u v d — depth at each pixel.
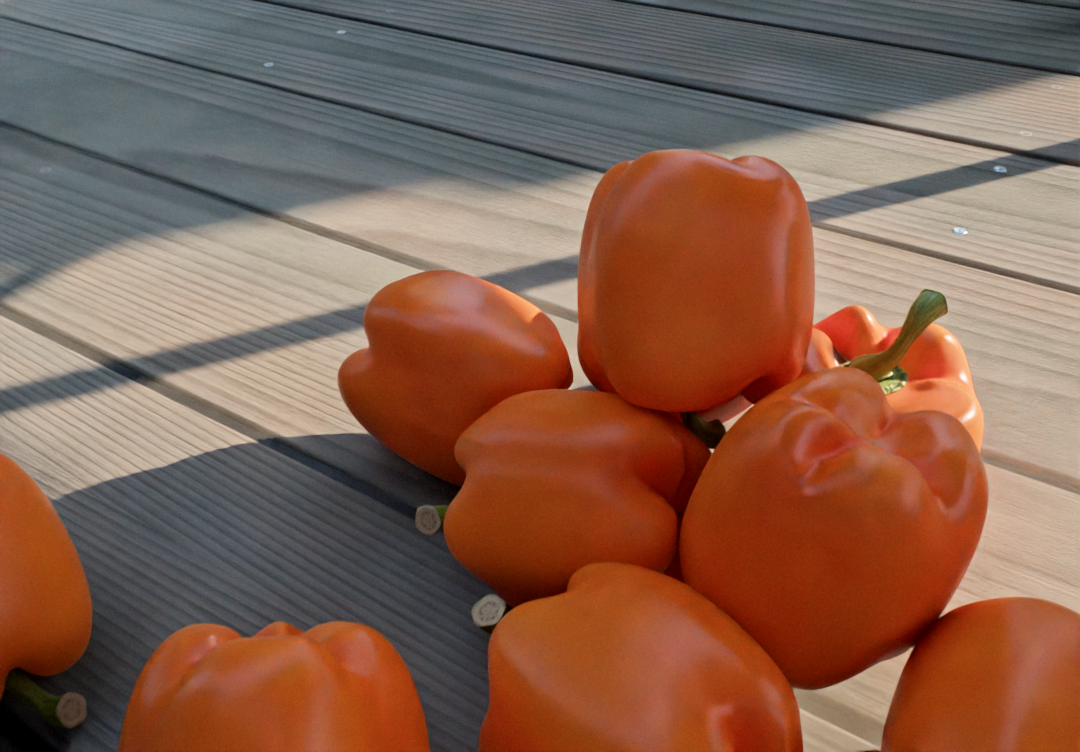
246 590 0.382
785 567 0.274
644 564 0.307
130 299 0.549
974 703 0.247
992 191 0.604
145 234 0.606
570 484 0.313
